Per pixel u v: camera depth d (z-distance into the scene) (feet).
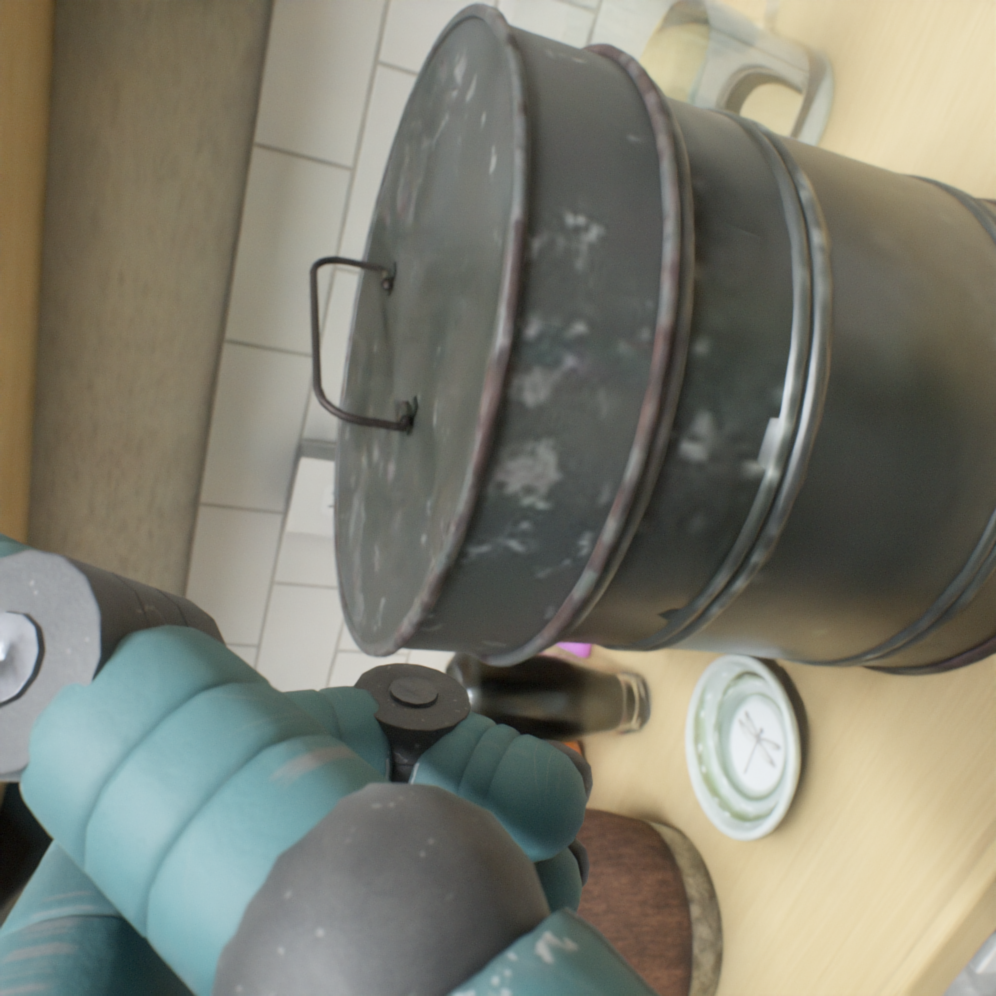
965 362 0.970
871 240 0.961
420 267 1.058
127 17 1.913
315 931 0.166
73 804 0.196
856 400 0.917
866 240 0.958
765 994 1.523
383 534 1.066
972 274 1.009
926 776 1.269
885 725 1.350
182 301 2.239
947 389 0.959
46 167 1.994
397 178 1.252
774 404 0.884
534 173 0.776
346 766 0.203
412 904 0.167
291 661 2.857
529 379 0.770
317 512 2.470
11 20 1.502
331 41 2.006
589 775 0.345
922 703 1.291
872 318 0.927
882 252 0.960
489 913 0.173
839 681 1.451
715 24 1.546
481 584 0.868
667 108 0.890
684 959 1.586
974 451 0.983
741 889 1.615
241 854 0.181
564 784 0.322
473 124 0.915
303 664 2.875
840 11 1.659
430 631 0.937
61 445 2.344
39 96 1.815
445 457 0.863
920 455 0.957
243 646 2.779
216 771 0.192
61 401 2.286
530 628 0.951
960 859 1.201
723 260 0.863
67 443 2.345
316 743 0.205
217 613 2.693
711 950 1.622
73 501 2.430
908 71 1.475
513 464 0.792
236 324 2.270
